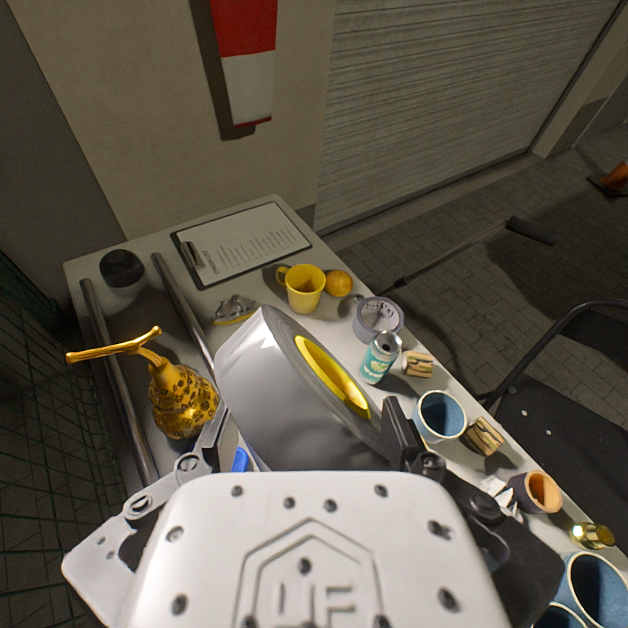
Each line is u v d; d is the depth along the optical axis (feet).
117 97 2.681
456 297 5.748
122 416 1.826
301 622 0.247
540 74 6.814
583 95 7.768
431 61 4.927
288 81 3.395
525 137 8.453
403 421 0.522
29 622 3.033
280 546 0.303
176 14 2.525
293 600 0.266
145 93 2.770
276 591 0.269
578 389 4.798
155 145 3.104
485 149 7.737
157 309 2.363
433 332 5.270
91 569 0.352
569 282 6.127
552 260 6.473
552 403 3.074
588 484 2.665
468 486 0.437
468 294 5.806
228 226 2.933
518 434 2.880
